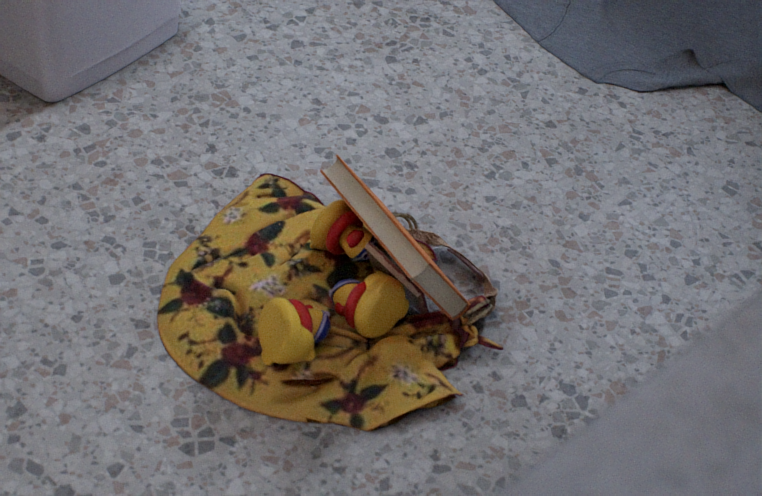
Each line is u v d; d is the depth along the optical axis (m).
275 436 1.620
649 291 1.862
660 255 1.917
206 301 1.748
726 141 2.124
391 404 1.653
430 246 1.886
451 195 1.969
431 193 1.968
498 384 1.713
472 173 2.010
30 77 2.021
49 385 1.645
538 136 2.089
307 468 1.591
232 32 2.213
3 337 1.693
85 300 1.752
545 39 2.278
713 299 1.862
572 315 1.814
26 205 1.870
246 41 2.198
